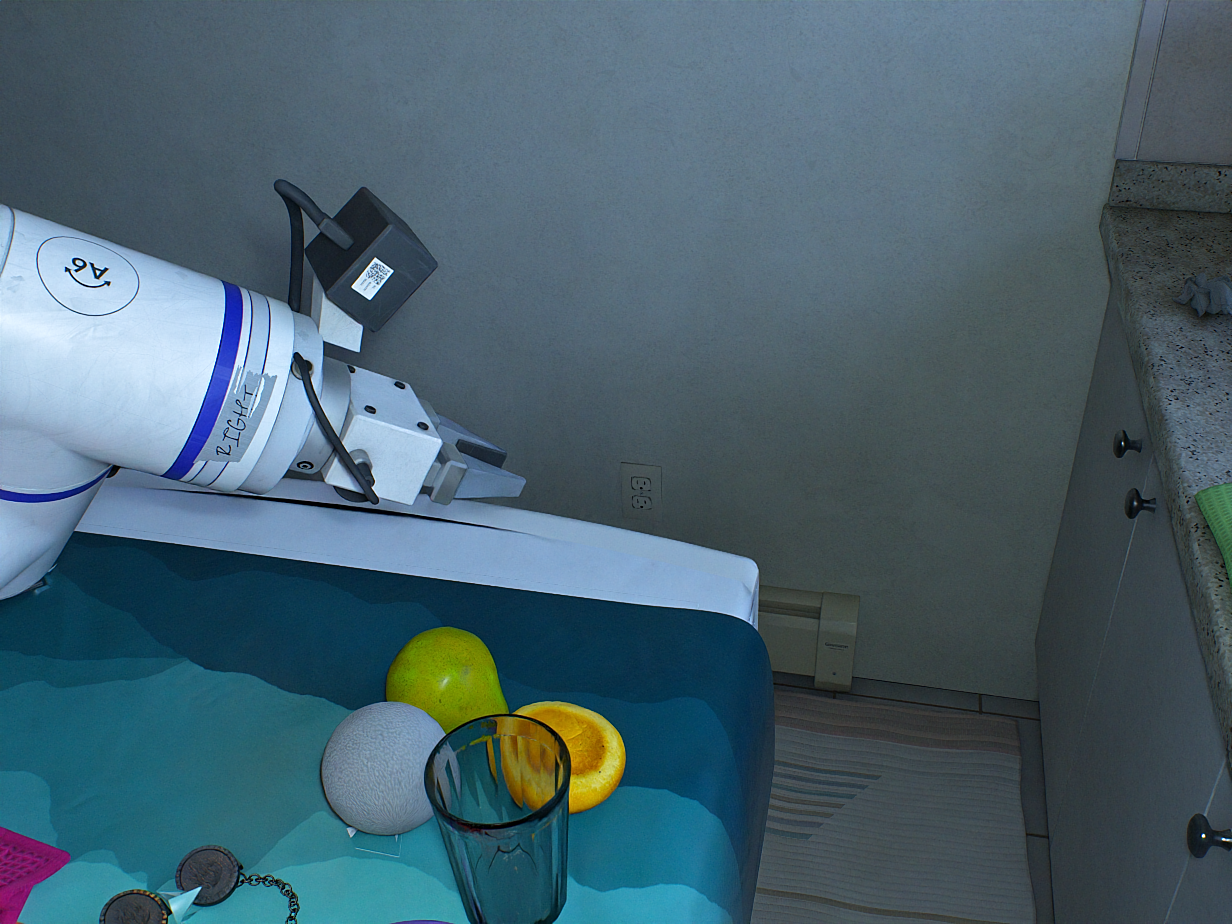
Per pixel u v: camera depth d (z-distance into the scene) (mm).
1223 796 915
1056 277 1641
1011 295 1671
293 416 557
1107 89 1491
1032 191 1583
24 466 536
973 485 1856
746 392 1856
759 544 2015
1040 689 1872
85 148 1881
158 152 1855
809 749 1985
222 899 635
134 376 515
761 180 1660
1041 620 1938
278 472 569
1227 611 891
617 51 1605
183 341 526
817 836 1831
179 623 835
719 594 849
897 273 1691
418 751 647
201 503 961
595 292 1818
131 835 682
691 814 686
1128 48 1459
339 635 821
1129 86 1476
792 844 1824
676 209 1713
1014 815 1852
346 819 650
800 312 1759
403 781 639
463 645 711
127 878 657
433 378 1977
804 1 1515
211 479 562
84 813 696
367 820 642
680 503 2005
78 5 1746
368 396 611
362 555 898
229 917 633
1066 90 1503
